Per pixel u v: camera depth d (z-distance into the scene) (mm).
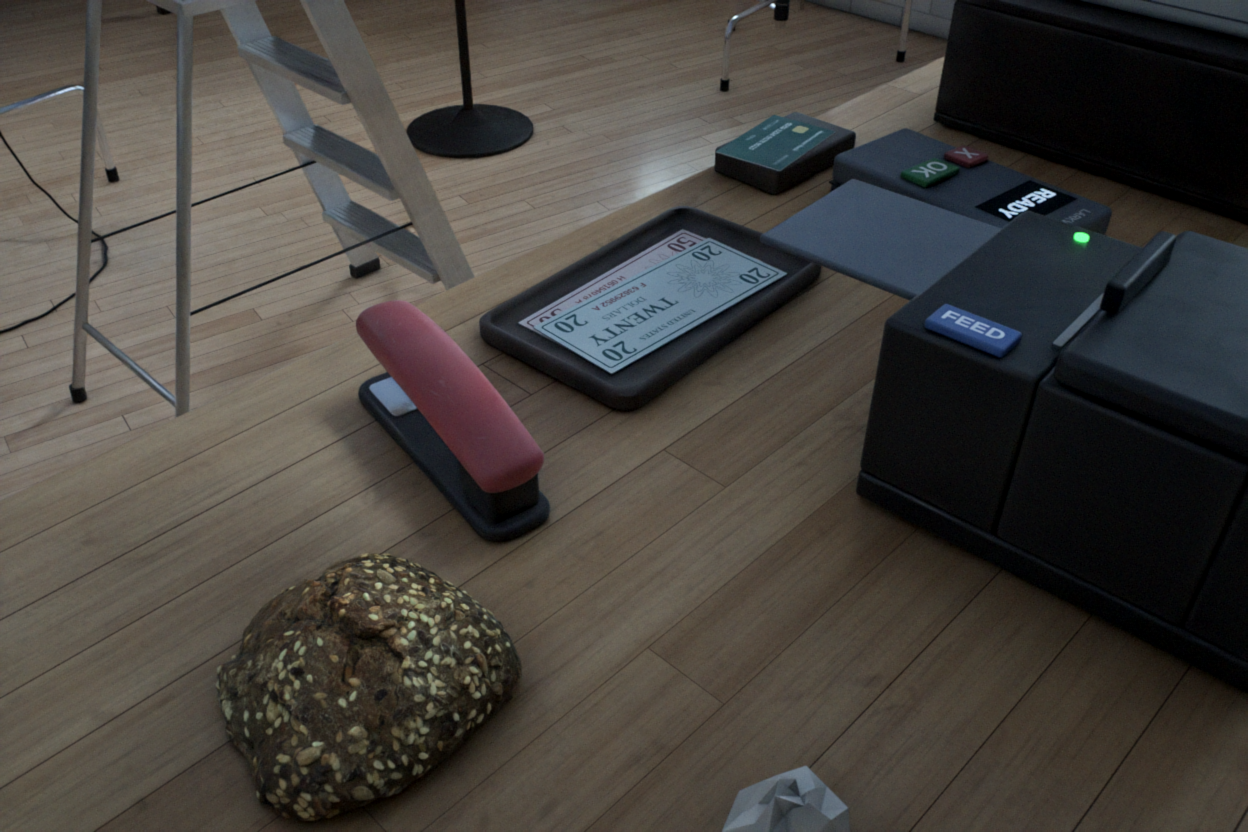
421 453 557
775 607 486
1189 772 421
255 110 3282
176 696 447
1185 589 441
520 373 627
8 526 525
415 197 2015
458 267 2155
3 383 2180
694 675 456
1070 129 831
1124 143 807
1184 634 452
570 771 420
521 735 432
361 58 1827
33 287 2471
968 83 873
